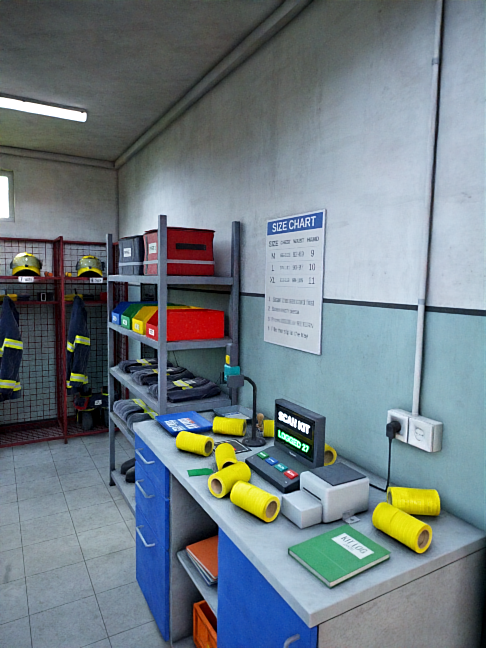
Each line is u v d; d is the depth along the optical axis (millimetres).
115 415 3223
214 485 1421
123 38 2243
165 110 3200
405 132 1437
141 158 3968
